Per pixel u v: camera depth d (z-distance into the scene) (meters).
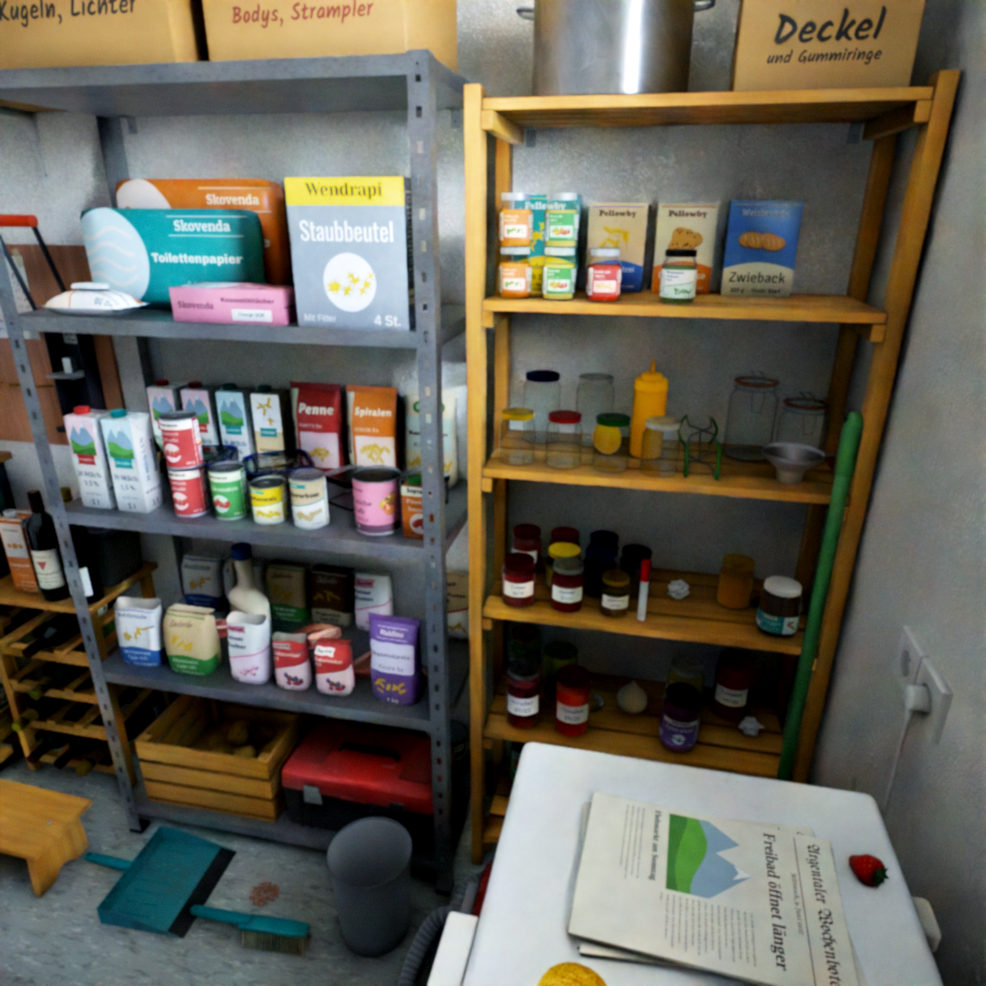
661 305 1.248
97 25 1.202
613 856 0.828
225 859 1.832
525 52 1.406
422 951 1.543
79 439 1.526
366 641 1.845
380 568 1.921
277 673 1.645
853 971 0.703
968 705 0.876
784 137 1.365
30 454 2.035
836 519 1.099
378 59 1.099
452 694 1.644
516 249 1.282
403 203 1.175
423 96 1.103
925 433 1.079
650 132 1.410
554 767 0.987
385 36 1.135
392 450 1.693
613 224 1.412
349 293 1.251
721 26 1.323
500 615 1.543
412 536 1.437
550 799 0.933
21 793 1.832
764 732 1.679
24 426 1.987
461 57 1.433
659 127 1.404
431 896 1.740
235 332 1.318
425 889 1.758
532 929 0.764
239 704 2.217
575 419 1.388
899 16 1.051
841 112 1.192
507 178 1.451
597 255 1.256
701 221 1.379
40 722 2.040
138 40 1.195
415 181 1.151
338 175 1.569
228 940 1.632
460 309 1.530
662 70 1.146
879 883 0.805
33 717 2.001
